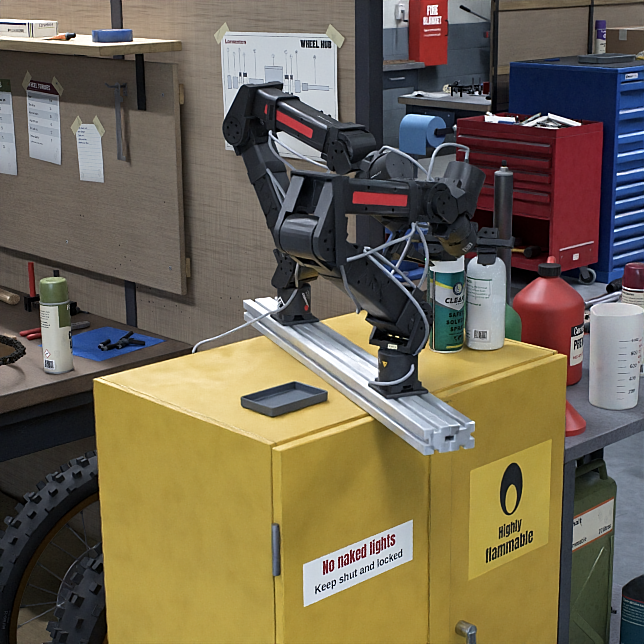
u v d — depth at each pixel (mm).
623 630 3026
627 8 8411
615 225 7374
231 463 2075
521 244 7630
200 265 3195
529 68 7480
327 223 1861
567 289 2876
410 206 2009
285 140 2886
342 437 2069
